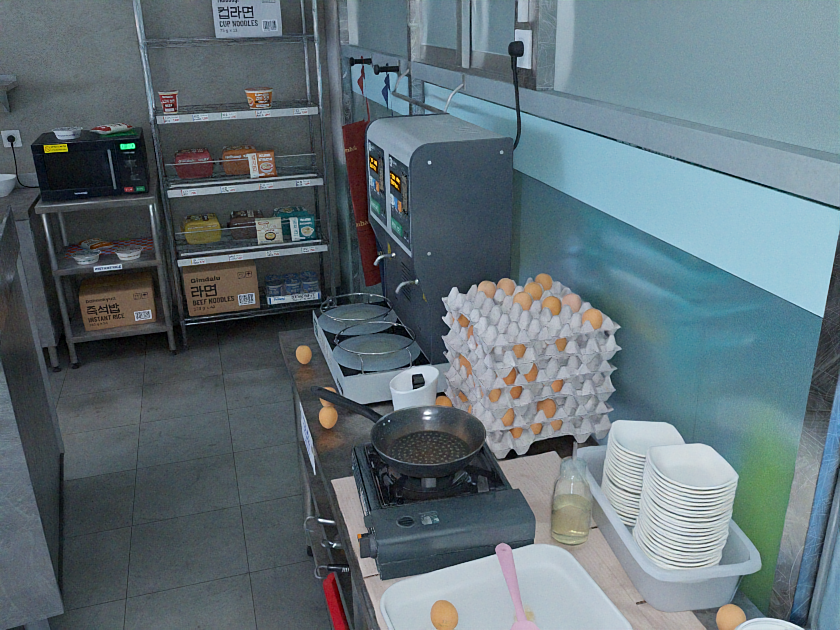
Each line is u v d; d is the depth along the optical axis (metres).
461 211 1.875
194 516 2.963
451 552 1.383
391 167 1.984
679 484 1.245
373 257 3.835
